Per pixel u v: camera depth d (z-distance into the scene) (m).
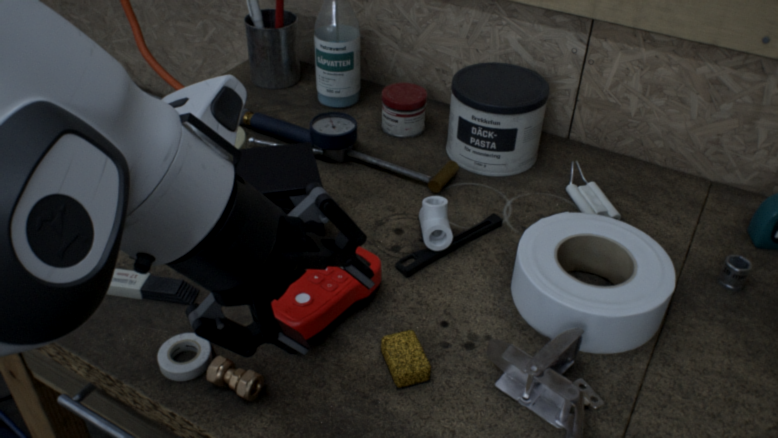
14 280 0.283
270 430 0.591
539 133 0.904
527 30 0.938
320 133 0.886
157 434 0.737
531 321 0.690
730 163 0.893
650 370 0.653
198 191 0.399
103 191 0.324
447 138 0.979
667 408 0.619
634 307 0.644
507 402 0.620
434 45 1.025
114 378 0.632
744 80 0.831
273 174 0.737
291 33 1.044
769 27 0.774
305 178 0.732
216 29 1.237
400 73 1.083
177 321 0.688
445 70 1.038
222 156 0.424
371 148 0.953
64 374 0.786
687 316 0.711
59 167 0.306
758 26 0.779
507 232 0.813
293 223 0.483
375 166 0.918
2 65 0.312
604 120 0.950
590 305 0.645
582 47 0.912
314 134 0.893
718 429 0.603
